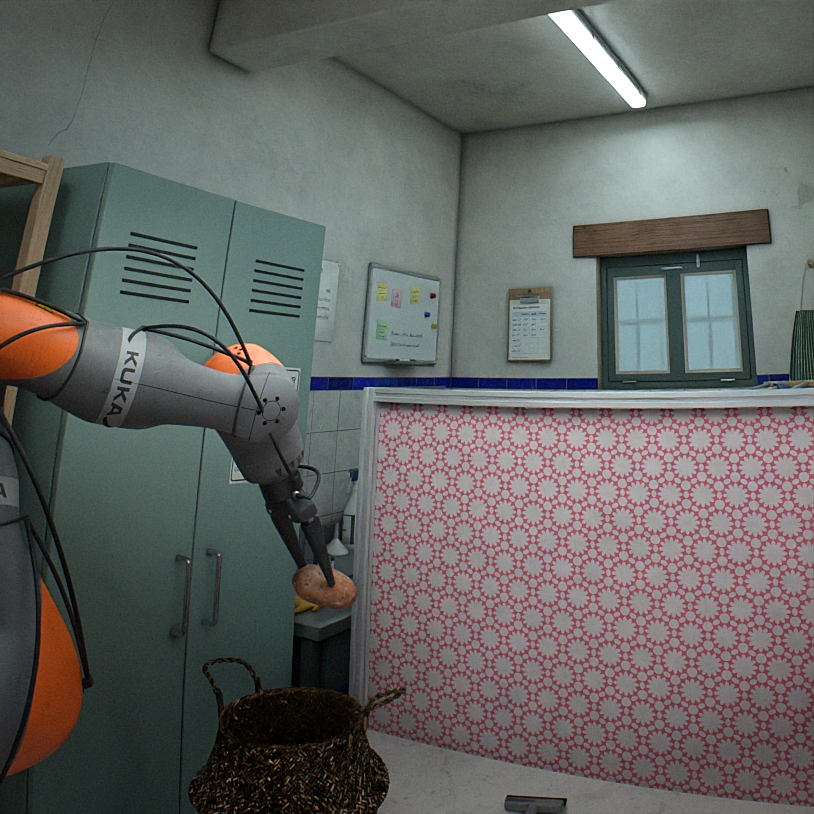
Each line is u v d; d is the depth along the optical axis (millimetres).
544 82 3131
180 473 1345
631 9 2510
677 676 1124
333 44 2205
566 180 3479
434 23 2080
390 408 1516
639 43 2769
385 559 1387
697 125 3339
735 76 3084
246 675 1360
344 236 2763
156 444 1309
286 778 788
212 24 2288
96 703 1043
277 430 951
